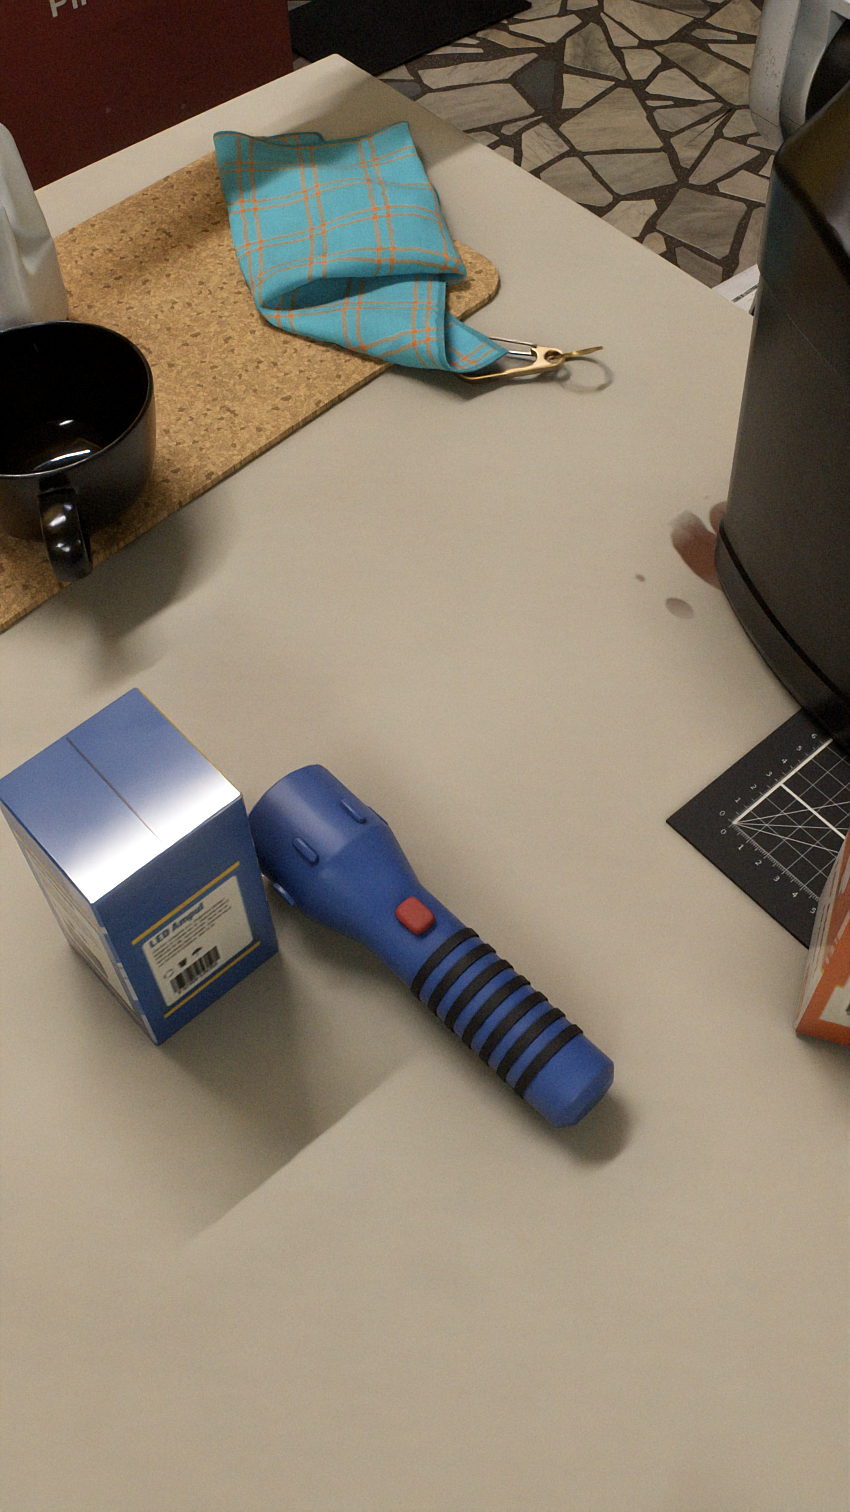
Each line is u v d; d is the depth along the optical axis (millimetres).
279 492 712
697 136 2215
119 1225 504
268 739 626
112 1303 488
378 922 535
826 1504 449
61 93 1873
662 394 753
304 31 2393
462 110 2258
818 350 505
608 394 753
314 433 736
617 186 2135
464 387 756
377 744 624
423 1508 450
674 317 789
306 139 886
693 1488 453
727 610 667
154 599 672
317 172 839
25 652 654
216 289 799
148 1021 524
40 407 705
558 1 2465
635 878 585
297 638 658
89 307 791
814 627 591
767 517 595
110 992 554
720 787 608
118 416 703
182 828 464
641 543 691
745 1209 507
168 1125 525
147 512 699
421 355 744
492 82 2309
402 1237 502
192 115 2043
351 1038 546
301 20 2416
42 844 461
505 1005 516
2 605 665
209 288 800
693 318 789
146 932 483
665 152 2190
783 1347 479
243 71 2053
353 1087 534
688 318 789
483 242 829
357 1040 545
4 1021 549
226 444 726
